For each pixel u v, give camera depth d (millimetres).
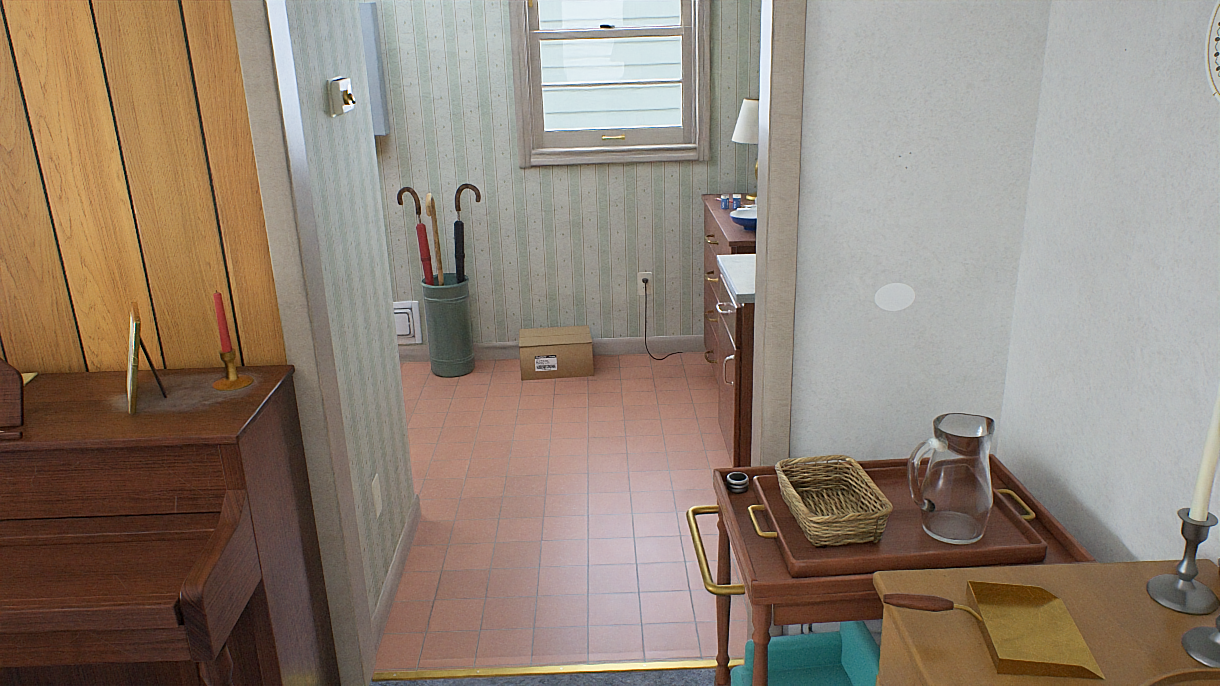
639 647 2566
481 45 4183
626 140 4398
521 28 4152
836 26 1896
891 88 1939
